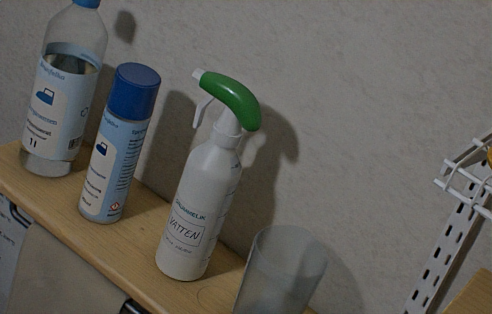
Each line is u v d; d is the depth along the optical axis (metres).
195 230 1.136
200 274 1.187
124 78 1.121
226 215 1.261
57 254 1.275
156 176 1.310
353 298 1.187
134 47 1.269
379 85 1.088
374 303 1.172
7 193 1.219
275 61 1.155
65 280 1.275
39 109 1.208
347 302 1.194
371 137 1.112
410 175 1.097
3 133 1.455
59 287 1.284
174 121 1.266
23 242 1.300
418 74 1.058
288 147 1.178
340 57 1.105
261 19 1.149
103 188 1.189
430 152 1.076
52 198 1.228
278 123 1.177
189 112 1.248
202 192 1.111
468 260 1.087
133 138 1.158
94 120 1.344
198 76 1.091
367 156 1.121
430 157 1.077
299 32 1.126
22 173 1.249
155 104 1.276
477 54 1.015
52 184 1.251
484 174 1.029
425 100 1.062
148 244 1.217
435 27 1.032
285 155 1.184
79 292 1.266
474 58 1.018
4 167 1.247
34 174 1.256
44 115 1.208
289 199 1.199
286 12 1.128
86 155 1.330
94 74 1.198
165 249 1.165
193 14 1.202
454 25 1.020
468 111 1.038
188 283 1.181
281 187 1.201
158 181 1.310
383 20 1.063
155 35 1.244
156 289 1.152
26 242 1.297
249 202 1.235
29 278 1.313
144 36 1.254
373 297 1.171
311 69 1.130
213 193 1.111
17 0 1.362
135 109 1.135
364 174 1.130
